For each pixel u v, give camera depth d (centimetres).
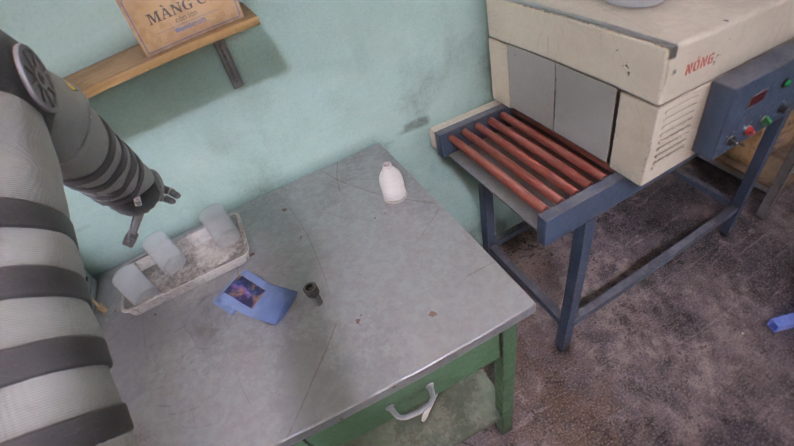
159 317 97.8
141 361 88.7
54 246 18.3
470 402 127.5
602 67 88.5
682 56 73.6
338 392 74.7
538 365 149.5
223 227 116.2
